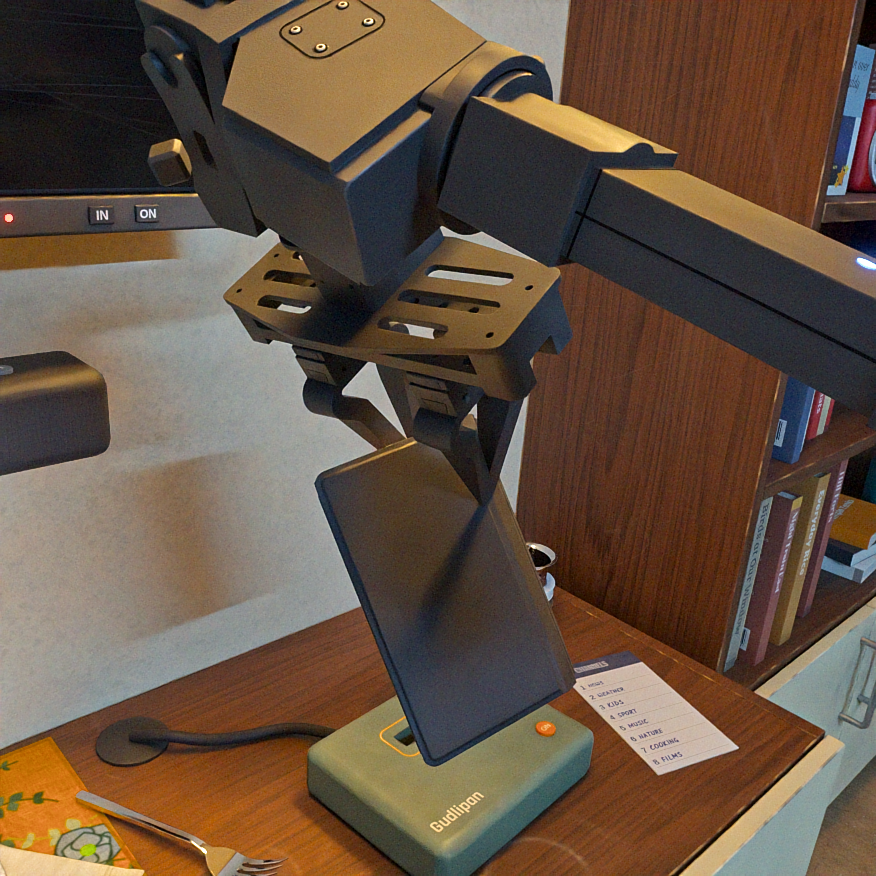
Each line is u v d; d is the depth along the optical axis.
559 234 0.186
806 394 0.876
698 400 0.859
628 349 0.910
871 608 1.190
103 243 0.636
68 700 0.734
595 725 0.778
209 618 0.810
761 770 0.734
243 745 0.725
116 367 0.672
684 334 0.856
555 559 0.913
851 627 1.140
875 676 1.301
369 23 0.217
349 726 0.687
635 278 0.181
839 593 1.204
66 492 0.676
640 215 0.177
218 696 0.783
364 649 0.867
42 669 0.708
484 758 0.661
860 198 0.844
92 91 0.505
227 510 0.786
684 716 0.795
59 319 0.631
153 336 0.685
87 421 0.565
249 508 0.803
